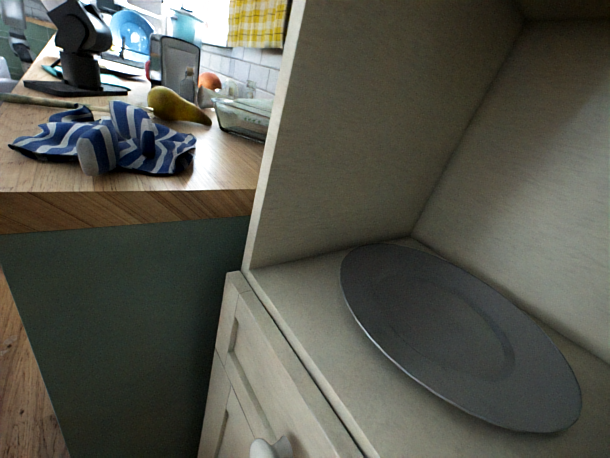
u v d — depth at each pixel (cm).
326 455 19.7
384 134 32.3
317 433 20.4
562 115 34.3
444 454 19.3
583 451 22.4
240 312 30.0
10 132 30.9
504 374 26.4
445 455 19.3
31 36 263.3
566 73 33.7
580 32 32.5
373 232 43.9
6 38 253.3
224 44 109.7
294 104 23.4
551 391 24.9
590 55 32.1
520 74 37.1
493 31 33.4
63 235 25.5
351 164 31.9
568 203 34.6
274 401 27.3
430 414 21.7
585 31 32.2
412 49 27.6
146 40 131.6
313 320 27.3
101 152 26.2
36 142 28.1
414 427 20.4
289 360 24.2
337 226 37.2
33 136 28.9
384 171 36.4
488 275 42.6
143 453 55.5
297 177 28.2
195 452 70.1
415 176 41.9
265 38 79.2
